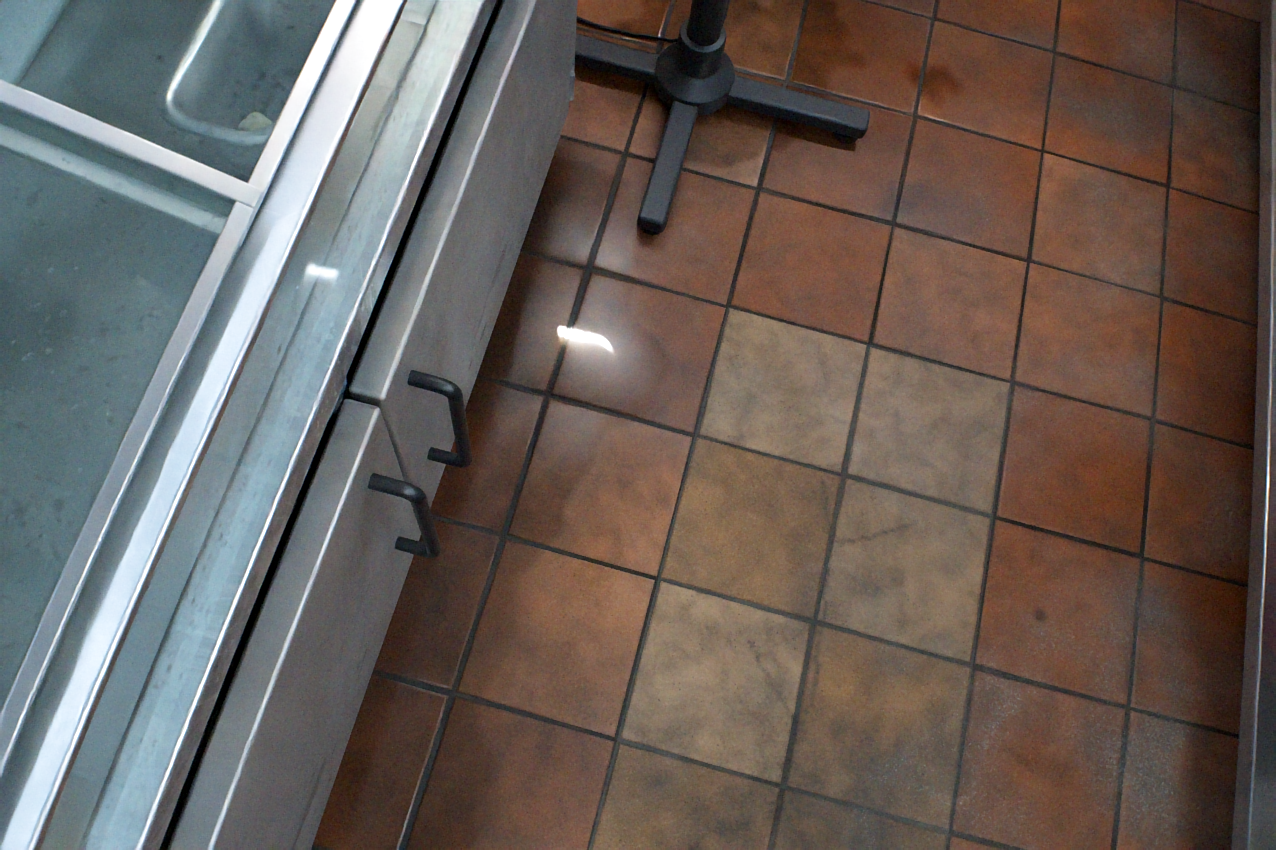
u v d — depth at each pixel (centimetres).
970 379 153.2
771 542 142.0
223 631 75.3
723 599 138.8
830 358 152.6
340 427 92.6
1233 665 140.7
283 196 70.2
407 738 129.6
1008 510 146.2
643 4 173.6
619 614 137.0
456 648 133.9
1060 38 177.9
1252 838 118.8
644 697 133.5
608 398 147.8
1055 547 144.8
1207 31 181.5
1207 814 133.2
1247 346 158.8
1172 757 135.6
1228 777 135.1
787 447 147.2
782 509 143.8
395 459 104.3
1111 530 146.3
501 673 133.3
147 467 62.9
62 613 57.3
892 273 158.6
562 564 138.8
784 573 140.6
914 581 141.5
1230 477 150.7
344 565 96.0
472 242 112.2
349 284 85.8
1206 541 146.9
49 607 57.1
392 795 127.1
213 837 80.1
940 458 148.4
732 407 148.8
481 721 131.0
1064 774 133.9
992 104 171.5
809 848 128.6
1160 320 159.5
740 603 139.0
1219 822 133.0
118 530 61.4
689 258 157.0
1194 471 150.6
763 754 132.1
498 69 107.7
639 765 130.5
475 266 117.0
